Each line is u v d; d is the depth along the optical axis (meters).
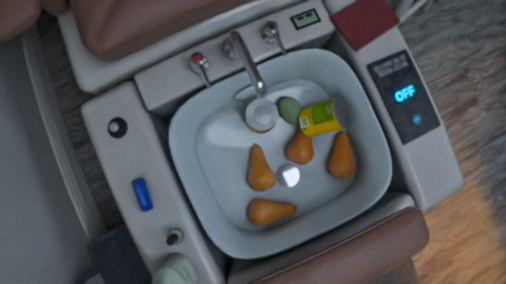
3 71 0.901
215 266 0.804
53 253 0.822
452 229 1.185
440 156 0.803
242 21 0.804
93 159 1.198
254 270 0.797
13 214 0.725
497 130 1.203
